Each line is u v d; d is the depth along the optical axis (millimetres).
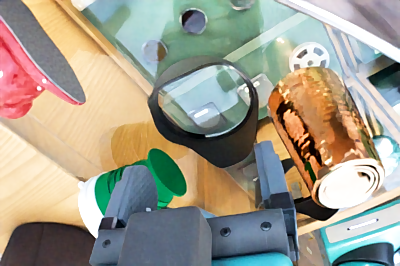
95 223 252
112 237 131
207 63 205
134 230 104
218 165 255
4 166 314
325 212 322
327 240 686
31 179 330
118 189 167
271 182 138
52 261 336
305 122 198
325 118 189
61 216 385
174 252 92
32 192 348
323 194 182
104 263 122
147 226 104
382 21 167
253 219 118
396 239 656
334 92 206
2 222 407
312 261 1253
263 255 104
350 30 141
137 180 175
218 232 118
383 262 627
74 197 353
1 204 371
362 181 175
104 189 261
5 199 362
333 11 138
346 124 181
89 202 258
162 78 212
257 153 158
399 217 626
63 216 385
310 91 212
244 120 264
